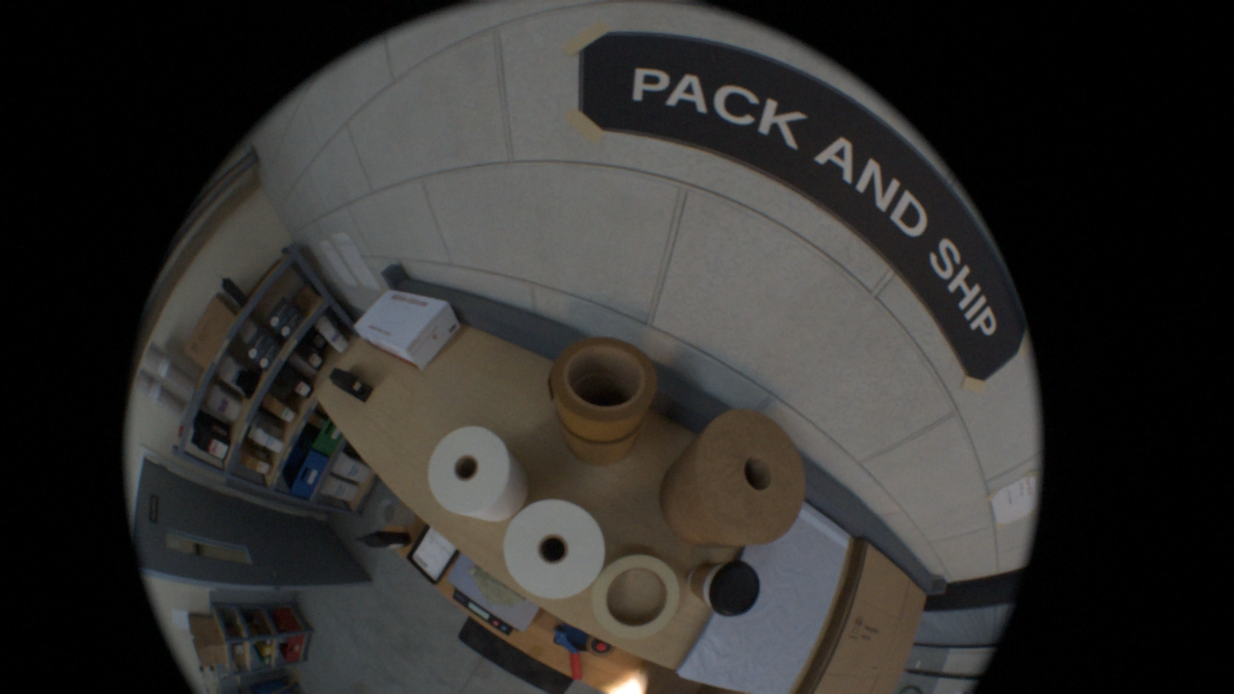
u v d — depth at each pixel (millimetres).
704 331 292
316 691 978
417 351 407
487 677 1392
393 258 452
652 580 327
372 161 169
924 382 110
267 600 970
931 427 125
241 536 591
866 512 296
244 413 588
